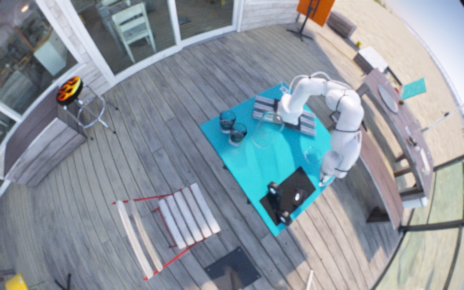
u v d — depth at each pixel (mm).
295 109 734
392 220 876
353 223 1309
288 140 829
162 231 1366
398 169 1371
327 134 841
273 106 890
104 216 1396
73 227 1339
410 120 898
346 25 2252
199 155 1590
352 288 1041
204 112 1745
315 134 811
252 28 2337
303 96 631
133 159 1587
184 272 1244
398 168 1482
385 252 1116
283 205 718
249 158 799
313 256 1241
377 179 1017
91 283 1143
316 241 1289
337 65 2120
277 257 1266
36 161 1223
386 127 1718
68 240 1285
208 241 1337
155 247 1327
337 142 455
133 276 1212
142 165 1568
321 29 2594
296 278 1180
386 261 1066
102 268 1216
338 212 1365
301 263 1229
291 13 2280
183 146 1622
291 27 2473
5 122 1793
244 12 1933
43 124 1081
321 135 839
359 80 2037
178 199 1009
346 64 2164
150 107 1786
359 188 1439
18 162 1001
